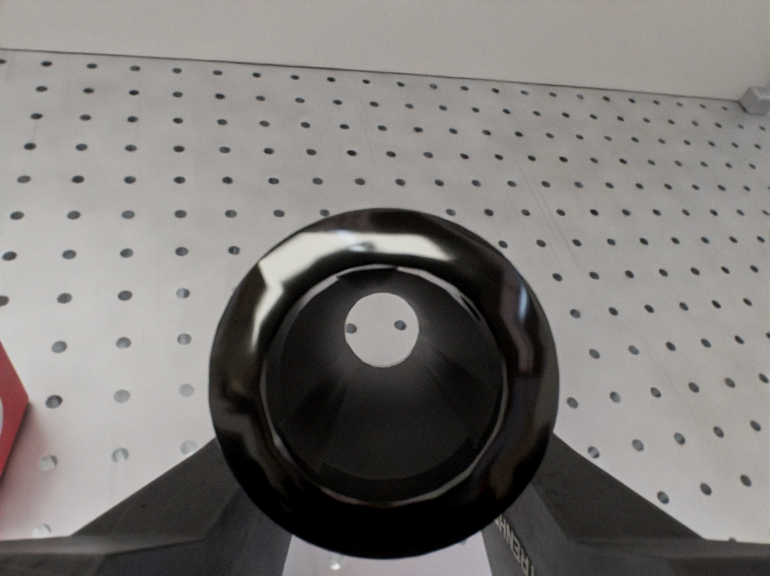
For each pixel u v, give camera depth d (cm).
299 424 6.7
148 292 27.3
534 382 5.5
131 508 7.5
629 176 41.8
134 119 34.6
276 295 5.5
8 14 33.9
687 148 46.0
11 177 29.6
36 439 22.3
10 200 28.8
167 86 36.7
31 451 22.0
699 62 48.6
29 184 29.6
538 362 5.6
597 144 43.4
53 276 26.7
